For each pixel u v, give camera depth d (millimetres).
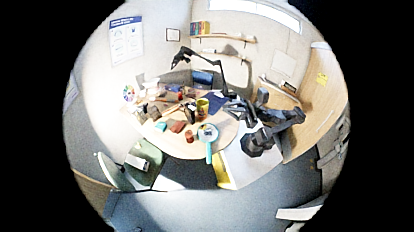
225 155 469
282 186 637
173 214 475
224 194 726
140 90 821
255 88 1312
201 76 1273
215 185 815
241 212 511
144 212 365
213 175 910
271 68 967
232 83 1590
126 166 441
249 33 725
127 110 577
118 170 297
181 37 935
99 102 316
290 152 837
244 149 487
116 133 606
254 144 434
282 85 915
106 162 209
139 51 517
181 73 1475
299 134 748
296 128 859
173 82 1382
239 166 417
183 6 379
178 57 488
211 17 675
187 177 871
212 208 590
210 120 557
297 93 907
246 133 578
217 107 656
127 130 777
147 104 632
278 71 925
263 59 966
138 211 334
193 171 935
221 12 537
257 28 578
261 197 616
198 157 384
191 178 867
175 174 879
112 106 497
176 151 393
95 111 283
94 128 285
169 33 690
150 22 324
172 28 659
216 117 580
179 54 441
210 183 834
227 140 456
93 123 270
